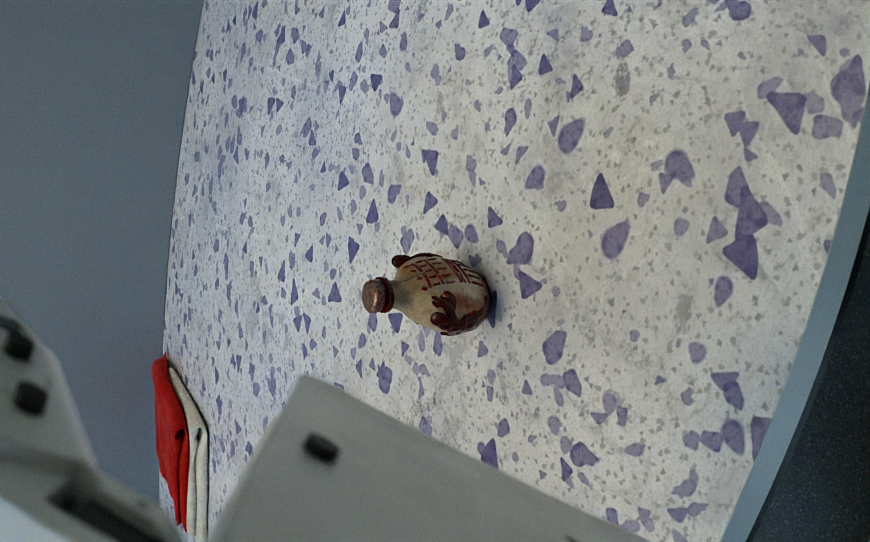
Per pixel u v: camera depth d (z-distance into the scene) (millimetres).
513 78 339
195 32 778
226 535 51
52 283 781
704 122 252
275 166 574
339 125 483
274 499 63
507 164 344
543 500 120
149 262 845
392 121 428
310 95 522
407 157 415
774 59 225
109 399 872
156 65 766
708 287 252
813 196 216
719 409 247
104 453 891
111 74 740
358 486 79
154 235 838
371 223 448
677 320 264
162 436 831
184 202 799
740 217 240
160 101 785
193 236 766
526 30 330
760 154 232
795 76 218
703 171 253
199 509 747
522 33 333
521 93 335
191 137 781
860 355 880
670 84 264
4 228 725
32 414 65
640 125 277
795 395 235
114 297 833
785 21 219
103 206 788
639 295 280
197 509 749
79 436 68
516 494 114
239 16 661
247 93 632
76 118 734
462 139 372
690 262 259
